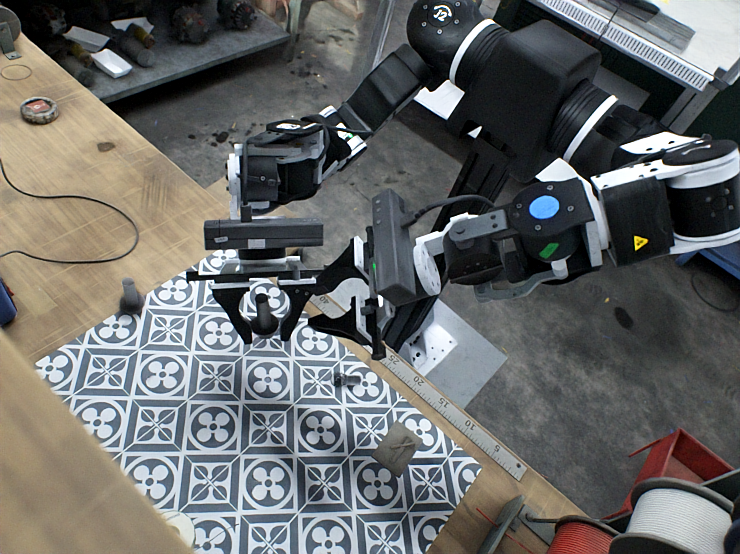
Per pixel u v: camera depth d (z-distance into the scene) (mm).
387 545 636
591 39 2805
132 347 717
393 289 468
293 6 2500
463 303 1993
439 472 708
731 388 2043
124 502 179
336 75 2779
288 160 576
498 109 683
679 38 1622
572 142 649
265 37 2531
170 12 2302
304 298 613
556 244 472
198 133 2241
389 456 702
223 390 709
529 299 2087
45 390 196
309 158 658
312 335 796
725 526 435
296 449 683
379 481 682
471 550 655
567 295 2151
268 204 610
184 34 2299
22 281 740
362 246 601
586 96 637
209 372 721
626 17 1676
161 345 729
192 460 644
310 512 639
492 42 678
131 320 741
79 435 189
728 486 458
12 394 193
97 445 189
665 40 1646
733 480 451
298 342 783
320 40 2966
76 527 172
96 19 2301
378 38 2276
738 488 452
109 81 2058
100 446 190
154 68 2176
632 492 508
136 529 175
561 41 655
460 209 852
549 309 2078
